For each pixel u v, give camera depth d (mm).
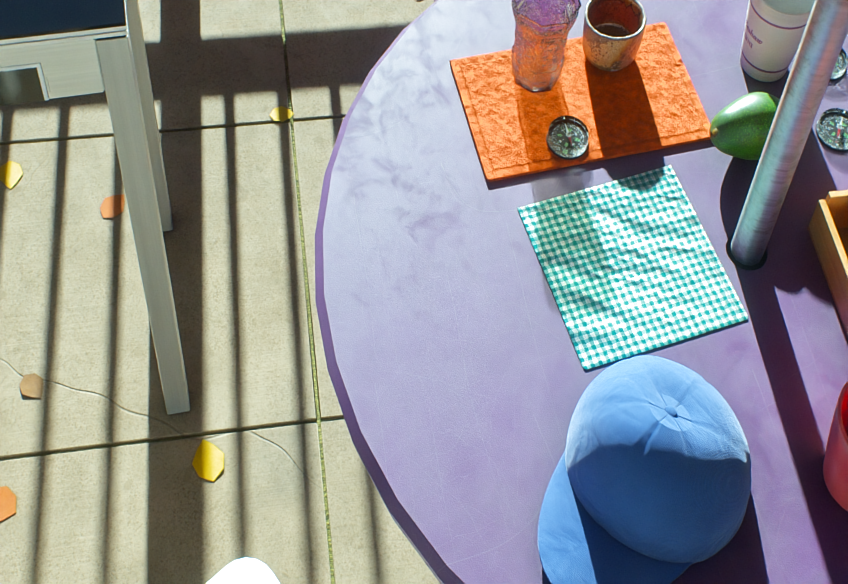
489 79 1529
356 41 2618
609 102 1519
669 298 1371
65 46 1531
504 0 1611
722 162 1482
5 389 2134
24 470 2056
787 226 1435
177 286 2264
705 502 1152
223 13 2641
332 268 1371
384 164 1454
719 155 1488
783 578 1204
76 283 2256
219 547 2000
